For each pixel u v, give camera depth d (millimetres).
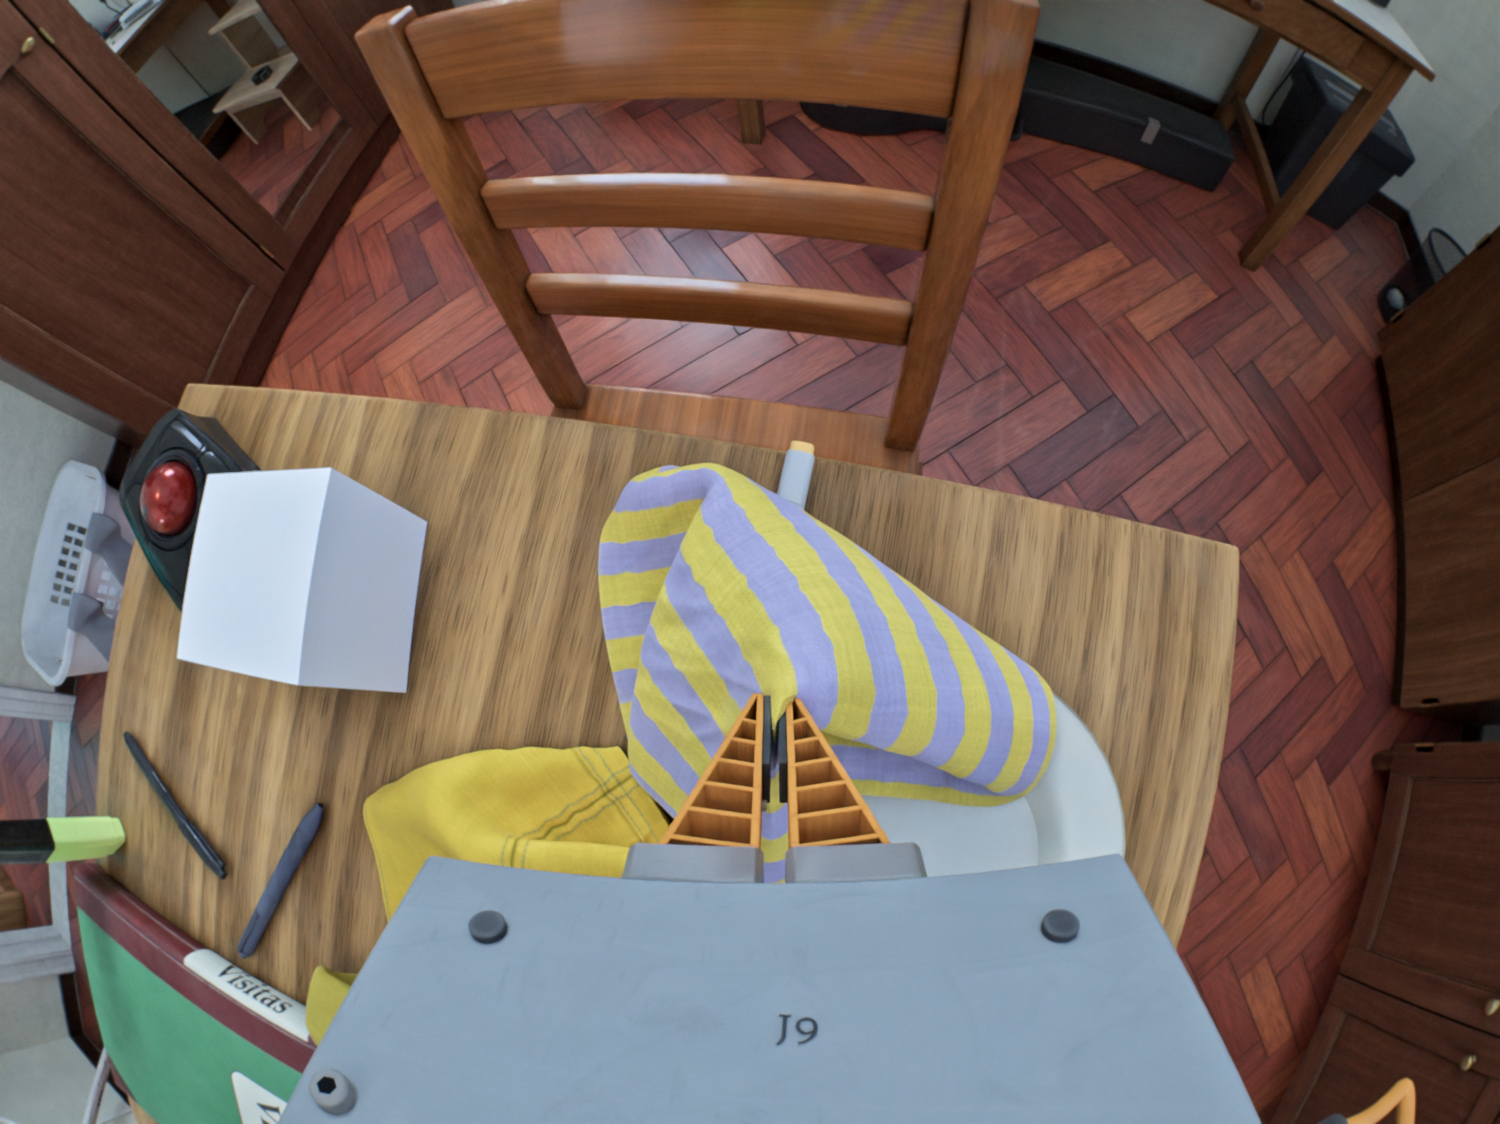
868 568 238
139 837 294
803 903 90
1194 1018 57
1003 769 222
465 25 248
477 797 265
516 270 455
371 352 1244
